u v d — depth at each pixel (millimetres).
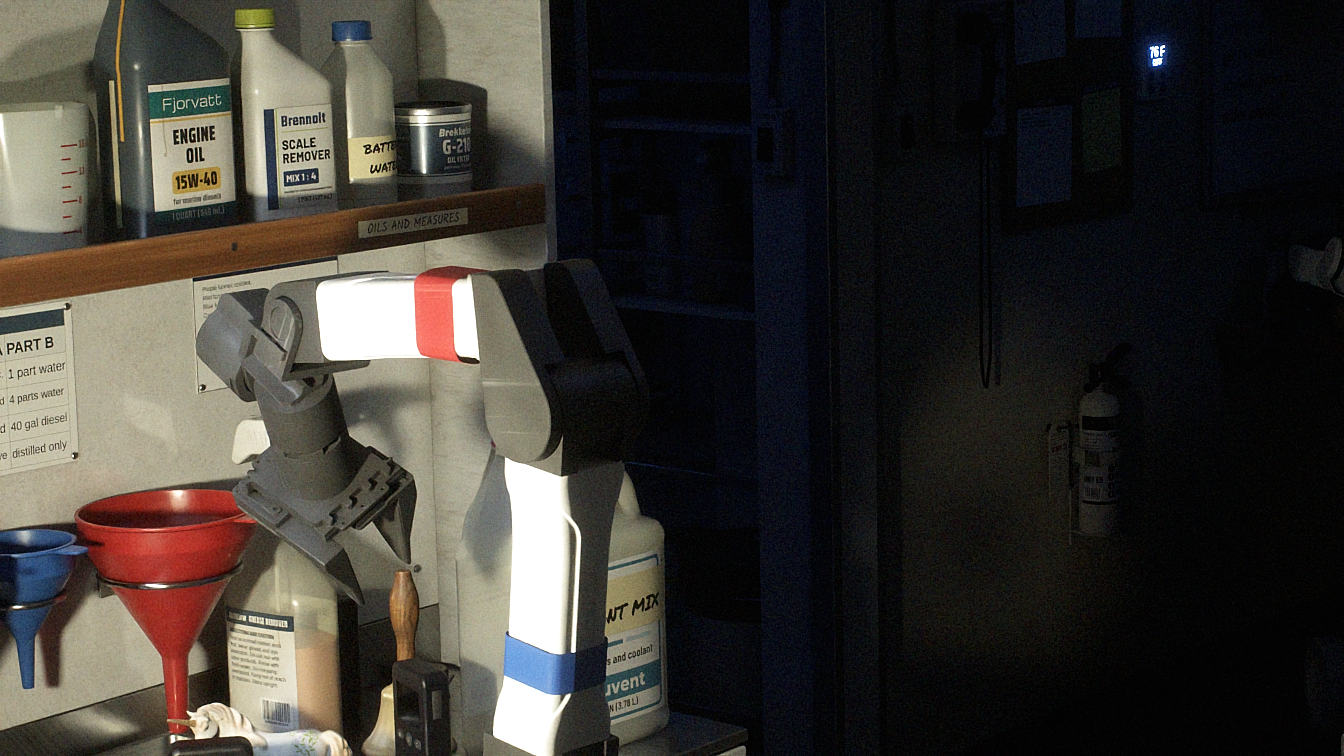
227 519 2282
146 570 2272
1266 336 5573
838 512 4787
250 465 2505
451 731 2496
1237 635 6043
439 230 2434
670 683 6016
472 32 2563
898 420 5034
